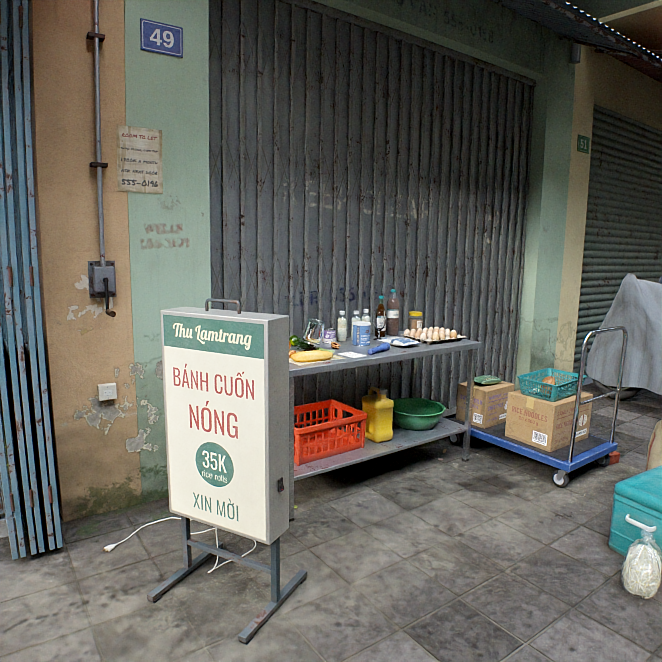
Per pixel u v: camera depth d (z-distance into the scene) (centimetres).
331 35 298.9
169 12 231.5
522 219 430.0
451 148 367.9
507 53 370.1
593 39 372.2
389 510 257.2
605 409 425.2
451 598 190.8
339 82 306.9
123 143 228.9
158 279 247.6
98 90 215.7
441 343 300.2
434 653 163.3
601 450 293.5
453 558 216.2
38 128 208.5
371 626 175.9
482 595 192.5
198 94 245.4
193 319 174.0
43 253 216.8
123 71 224.2
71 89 213.3
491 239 408.7
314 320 269.5
